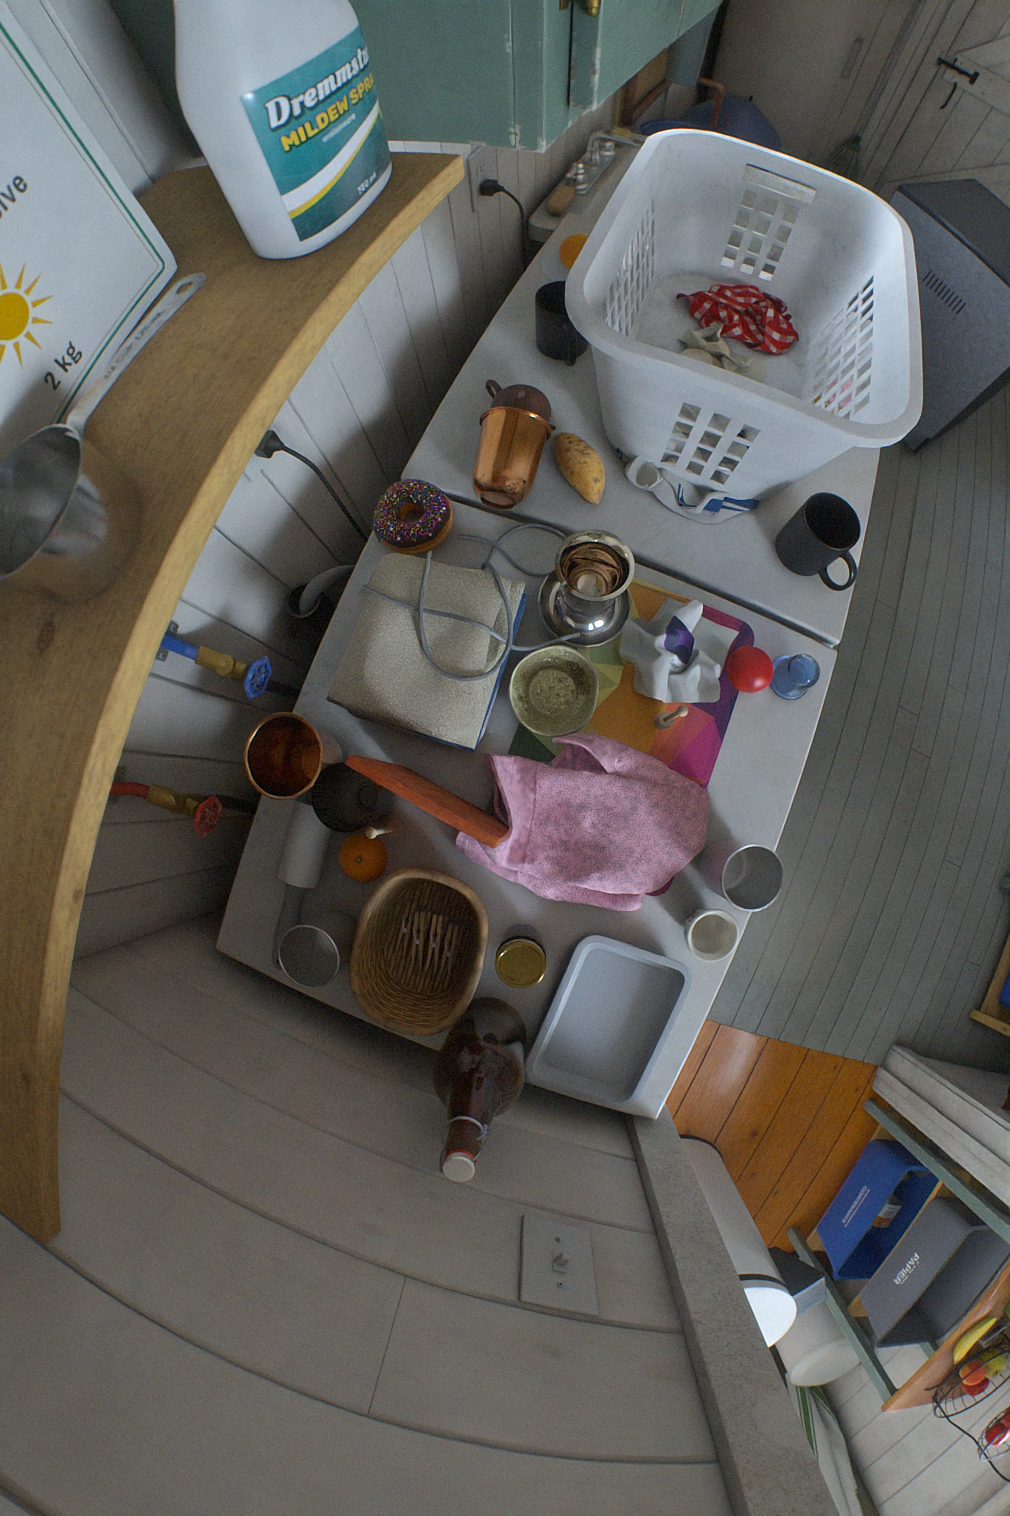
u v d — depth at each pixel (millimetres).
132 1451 99
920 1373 672
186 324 190
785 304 675
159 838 642
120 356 145
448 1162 374
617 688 683
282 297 189
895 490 1636
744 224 962
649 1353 294
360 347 608
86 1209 241
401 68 154
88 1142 300
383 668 574
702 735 681
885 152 1232
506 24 121
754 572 689
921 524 1627
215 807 652
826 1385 1089
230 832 834
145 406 188
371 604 582
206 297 190
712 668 622
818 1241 1438
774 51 802
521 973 590
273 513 624
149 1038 474
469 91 171
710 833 678
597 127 774
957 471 1638
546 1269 372
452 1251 369
